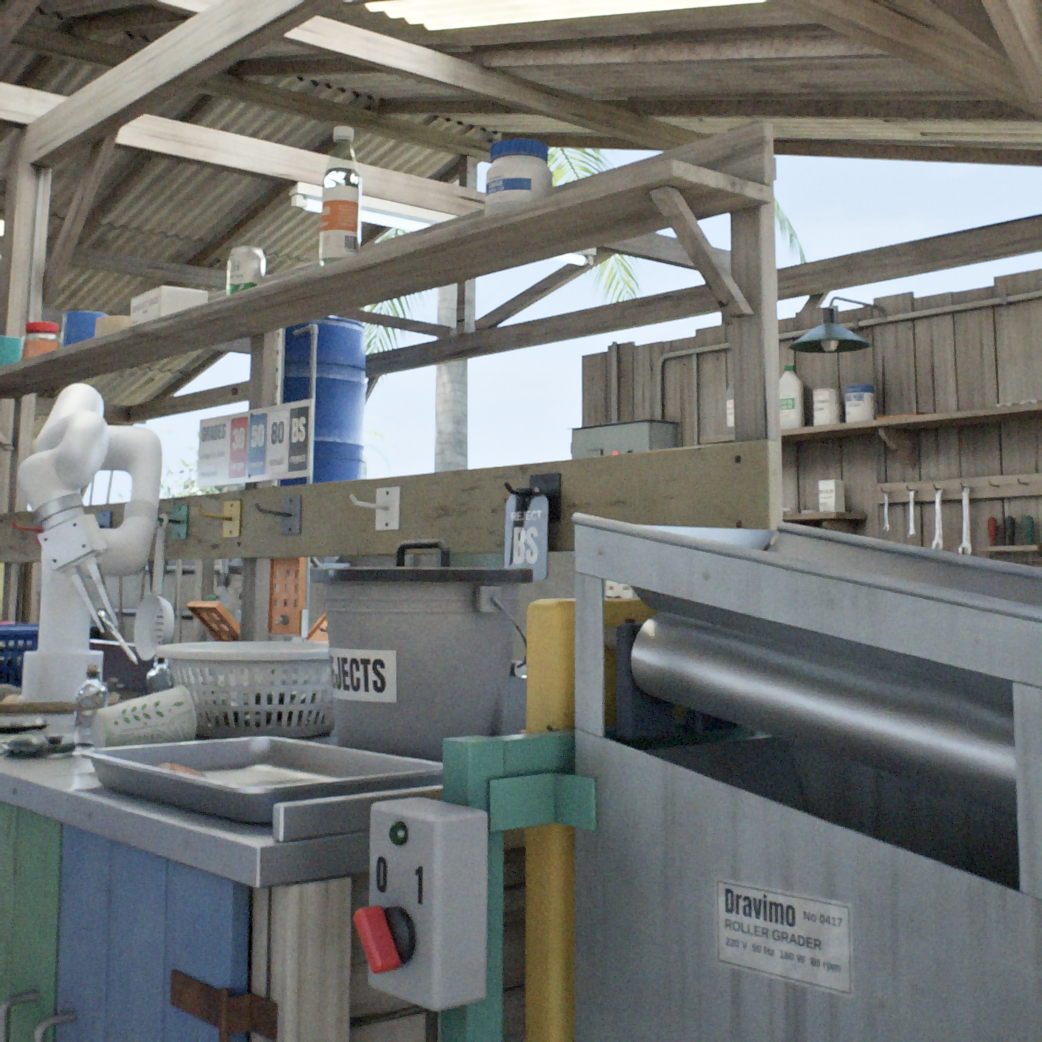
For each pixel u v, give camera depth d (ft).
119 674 8.969
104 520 9.330
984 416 14.411
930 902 2.797
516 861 4.235
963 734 2.983
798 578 3.145
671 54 13.408
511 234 5.828
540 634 3.919
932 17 9.547
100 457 7.235
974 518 15.016
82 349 8.730
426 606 5.050
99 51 18.713
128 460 7.854
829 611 3.071
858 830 3.936
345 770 4.690
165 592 28.941
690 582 3.387
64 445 7.093
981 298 15.260
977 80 9.963
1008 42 4.526
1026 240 15.096
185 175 23.109
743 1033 3.106
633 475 5.650
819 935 2.985
